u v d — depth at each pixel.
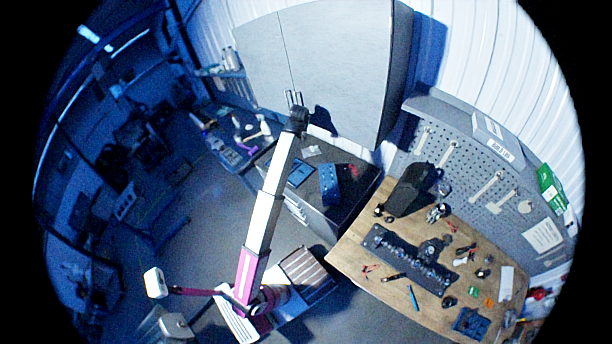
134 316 1.034
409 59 0.467
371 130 0.588
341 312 1.256
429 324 0.476
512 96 0.211
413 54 0.456
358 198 1.008
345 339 1.068
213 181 2.539
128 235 2.089
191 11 0.940
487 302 0.384
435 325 0.459
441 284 0.538
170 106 6.026
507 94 0.230
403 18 0.268
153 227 2.117
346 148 1.272
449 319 0.446
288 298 1.150
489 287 0.438
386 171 1.093
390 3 0.199
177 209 2.303
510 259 0.452
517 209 0.358
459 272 0.591
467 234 0.702
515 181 0.336
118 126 4.022
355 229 0.895
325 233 1.332
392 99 0.516
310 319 1.251
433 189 0.769
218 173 2.632
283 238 1.822
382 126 0.572
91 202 1.805
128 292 1.309
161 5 0.695
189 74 2.887
